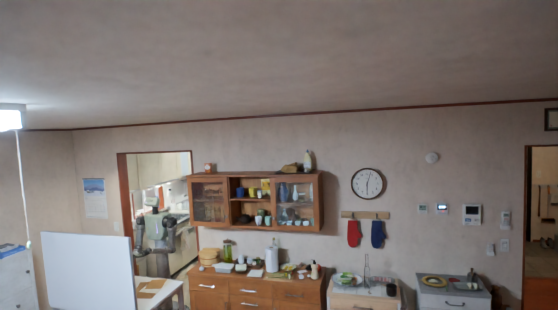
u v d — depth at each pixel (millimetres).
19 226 3351
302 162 3186
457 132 2768
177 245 5095
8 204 3251
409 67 913
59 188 3818
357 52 700
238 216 3344
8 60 596
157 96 1287
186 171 5911
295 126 3174
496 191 2721
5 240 3210
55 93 1043
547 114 2551
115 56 621
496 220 2741
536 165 5582
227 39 554
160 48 585
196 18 444
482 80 1271
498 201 2724
